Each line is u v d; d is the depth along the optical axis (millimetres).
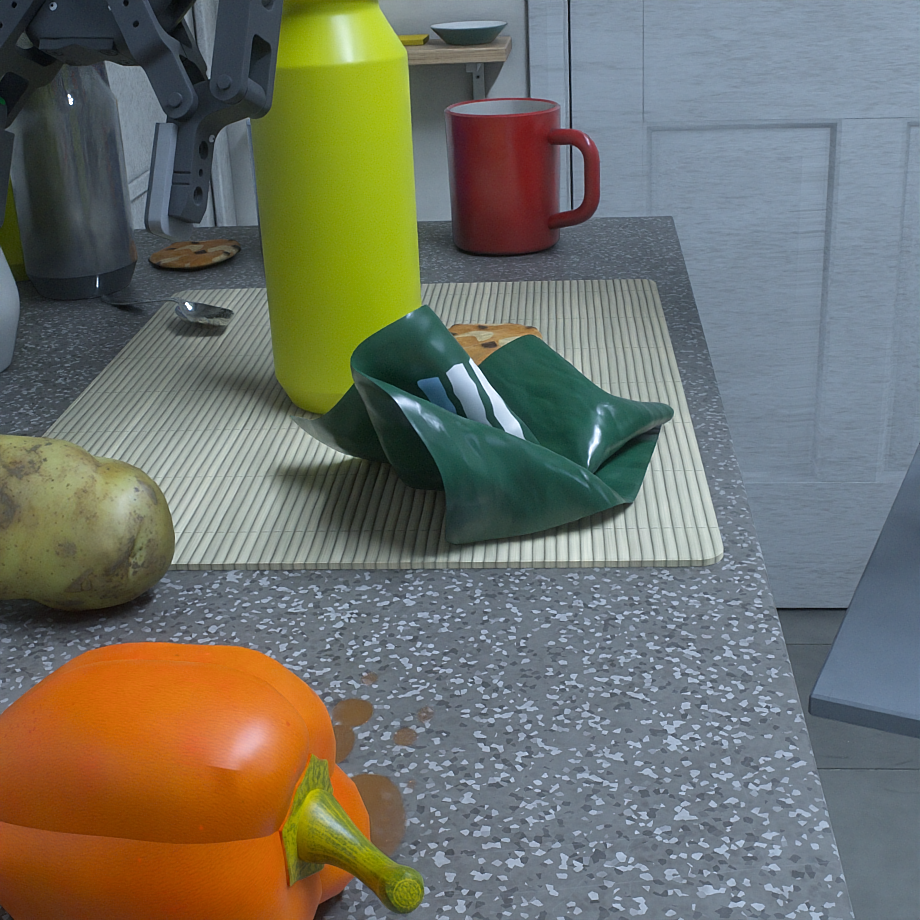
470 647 438
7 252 883
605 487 506
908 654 623
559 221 894
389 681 421
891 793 1767
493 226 890
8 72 489
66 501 448
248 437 610
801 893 324
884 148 1913
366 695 414
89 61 478
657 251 897
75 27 459
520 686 415
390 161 587
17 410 665
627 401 569
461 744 388
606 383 655
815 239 1983
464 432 475
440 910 324
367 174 582
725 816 352
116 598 459
